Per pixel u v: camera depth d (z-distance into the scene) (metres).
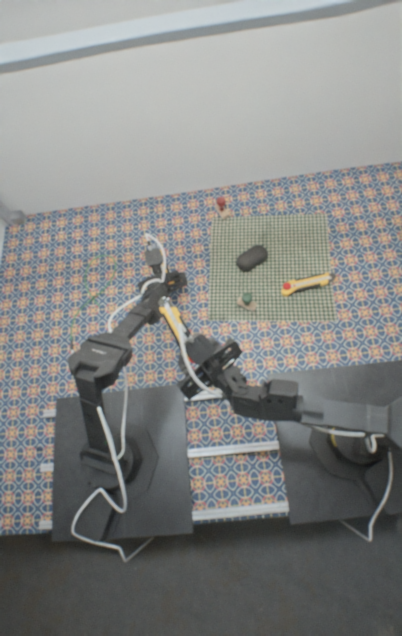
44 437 1.073
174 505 0.951
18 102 0.941
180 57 0.878
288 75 0.947
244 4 0.437
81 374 0.705
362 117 1.093
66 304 1.222
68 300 1.226
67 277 1.258
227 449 0.994
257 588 1.533
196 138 1.116
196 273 1.213
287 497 0.931
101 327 1.179
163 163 1.197
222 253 1.229
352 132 1.146
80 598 1.583
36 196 1.285
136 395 1.062
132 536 0.934
